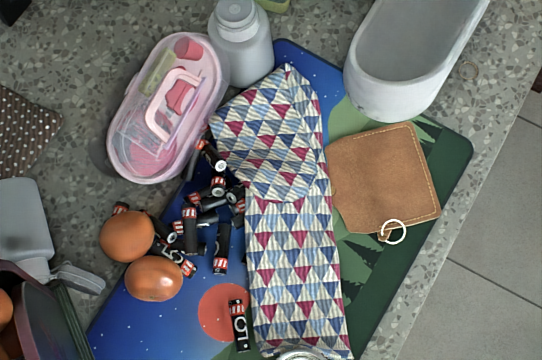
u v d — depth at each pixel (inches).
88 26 38.56
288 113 36.92
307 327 34.89
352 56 35.73
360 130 37.20
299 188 35.53
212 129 36.54
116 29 38.53
